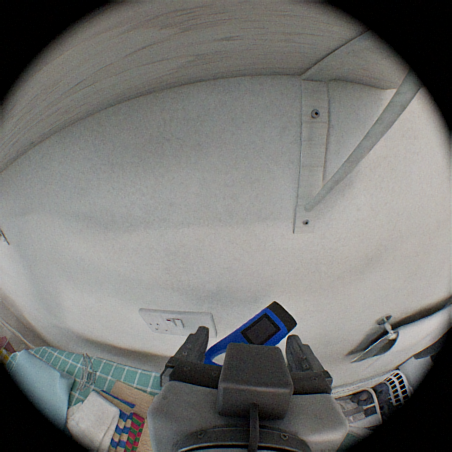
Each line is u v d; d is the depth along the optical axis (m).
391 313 0.268
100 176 0.167
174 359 0.107
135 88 0.099
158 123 0.137
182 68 0.083
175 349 0.397
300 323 0.284
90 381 0.315
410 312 0.271
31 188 0.180
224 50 0.066
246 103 0.124
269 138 0.137
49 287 0.325
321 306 0.254
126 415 0.241
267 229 0.185
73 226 0.209
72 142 0.147
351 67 0.063
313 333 0.305
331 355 0.382
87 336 0.471
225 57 0.074
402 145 0.116
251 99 0.121
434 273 0.201
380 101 0.101
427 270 0.198
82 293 0.305
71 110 0.095
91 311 0.345
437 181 0.123
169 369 0.097
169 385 0.071
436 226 0.153
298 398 0.062
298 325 0.288
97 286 0.280
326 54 0.061
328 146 0.133
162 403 0.058
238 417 0.053
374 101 0.103
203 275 0.232
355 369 0.501
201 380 0.079
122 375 0.343
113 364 0.368
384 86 0.084
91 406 0.246
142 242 0.211
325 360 0.404
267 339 0.154
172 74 0.090
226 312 0.276
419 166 0.122
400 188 0.140
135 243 0.213
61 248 0.238
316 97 0.110
